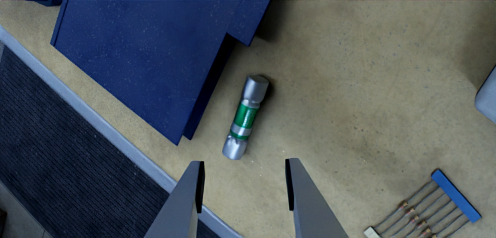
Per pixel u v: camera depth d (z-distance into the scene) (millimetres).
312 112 307
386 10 273
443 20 260
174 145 363
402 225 293
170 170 369
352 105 294
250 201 341
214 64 331
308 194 238
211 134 346
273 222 336
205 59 316
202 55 316
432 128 274
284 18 303
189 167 266
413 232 291
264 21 310
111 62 354
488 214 267
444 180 274
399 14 270
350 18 284
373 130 291
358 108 293
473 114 262
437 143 274
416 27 267
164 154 369
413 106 277
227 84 332
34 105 1664
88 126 1552
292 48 305
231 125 325
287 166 266
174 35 323
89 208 1629
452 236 280
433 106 271
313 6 293
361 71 287
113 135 391
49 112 1632
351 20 284
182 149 360
